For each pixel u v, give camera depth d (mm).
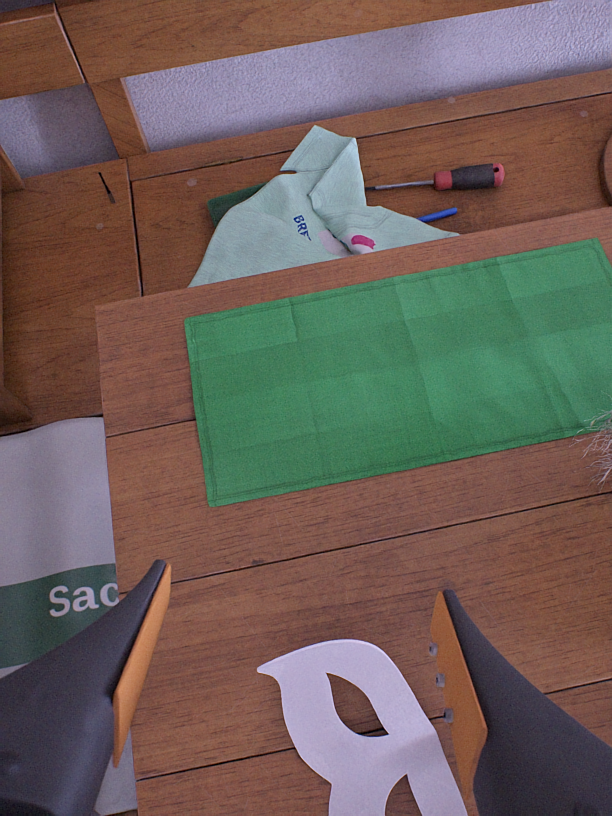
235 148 1083
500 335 602
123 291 991
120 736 134
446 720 152
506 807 119
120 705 131
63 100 1029
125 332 631
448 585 531
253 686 510
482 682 145
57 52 895
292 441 581
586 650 508
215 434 585
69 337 967
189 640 525
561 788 118
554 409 579
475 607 524
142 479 576
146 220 1038
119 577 546
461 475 564
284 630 524
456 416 582
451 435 576
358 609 527
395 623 522
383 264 645
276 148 1079
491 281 630
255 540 552
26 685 127
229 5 888
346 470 569
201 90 1062
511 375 592
